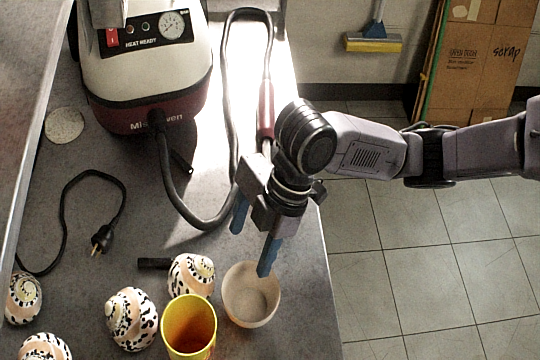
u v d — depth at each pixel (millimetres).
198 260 788
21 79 416
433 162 816
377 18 2075
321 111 2415
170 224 895
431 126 861
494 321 1859
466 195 2210
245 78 1136
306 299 840
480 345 1796
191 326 741
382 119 2430
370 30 2106
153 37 849
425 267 1972
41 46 443
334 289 1877
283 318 816
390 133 776
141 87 869
